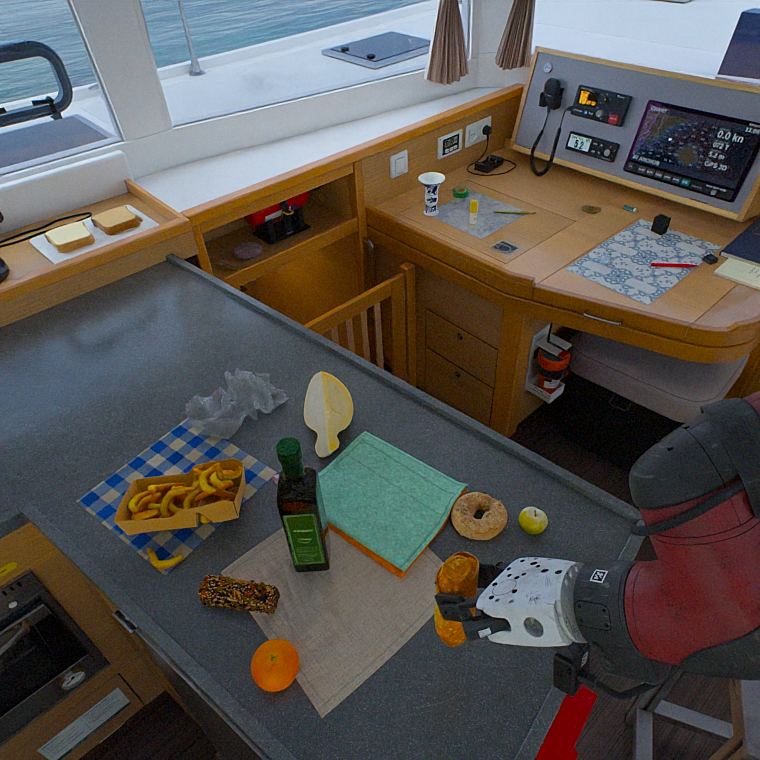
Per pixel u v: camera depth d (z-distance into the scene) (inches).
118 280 63.57
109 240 65.35
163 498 39.69
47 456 45.41
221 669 33.20
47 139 87.49
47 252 63.83
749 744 33.32
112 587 36.50
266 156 80.71
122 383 51.26
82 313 59.26
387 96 90.58
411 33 130.04
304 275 105.74
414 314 88.21
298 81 108.03
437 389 95.77
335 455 44.30
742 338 62.74
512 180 90.71
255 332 55.92
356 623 34.73
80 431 47.21
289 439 31.05
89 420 48.08
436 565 37.26
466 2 91.07
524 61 92.30
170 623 35.27
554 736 32.17
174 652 33.42
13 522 41.04
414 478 41.80
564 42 119.36
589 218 80.91
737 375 76.59
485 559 37.49
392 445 44.81
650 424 78.92
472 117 91.40
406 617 34.88
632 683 65.75
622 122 81.42
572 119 86.71
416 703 31.50
